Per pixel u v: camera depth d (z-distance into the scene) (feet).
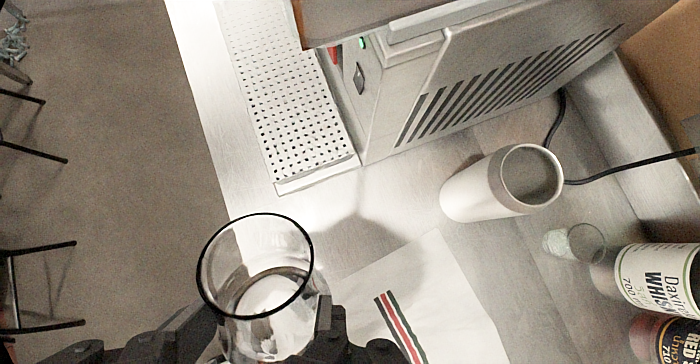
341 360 0.344
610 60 1.261
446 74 0.705
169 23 4.903
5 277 4.017
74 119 4.516
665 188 1.227
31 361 3.811
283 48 1.298
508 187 1.162
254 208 1.348
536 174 0.984
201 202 4.323
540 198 0.947
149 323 3.972
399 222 1.356
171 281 4.089
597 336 1.282
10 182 4.289
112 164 4.394
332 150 1.211
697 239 1.166
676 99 1.122
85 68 4.692
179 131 4.531
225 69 1.483
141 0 4.975
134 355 0.323
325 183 1.382
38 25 4.826
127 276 4.083
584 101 1.446
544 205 0.824
